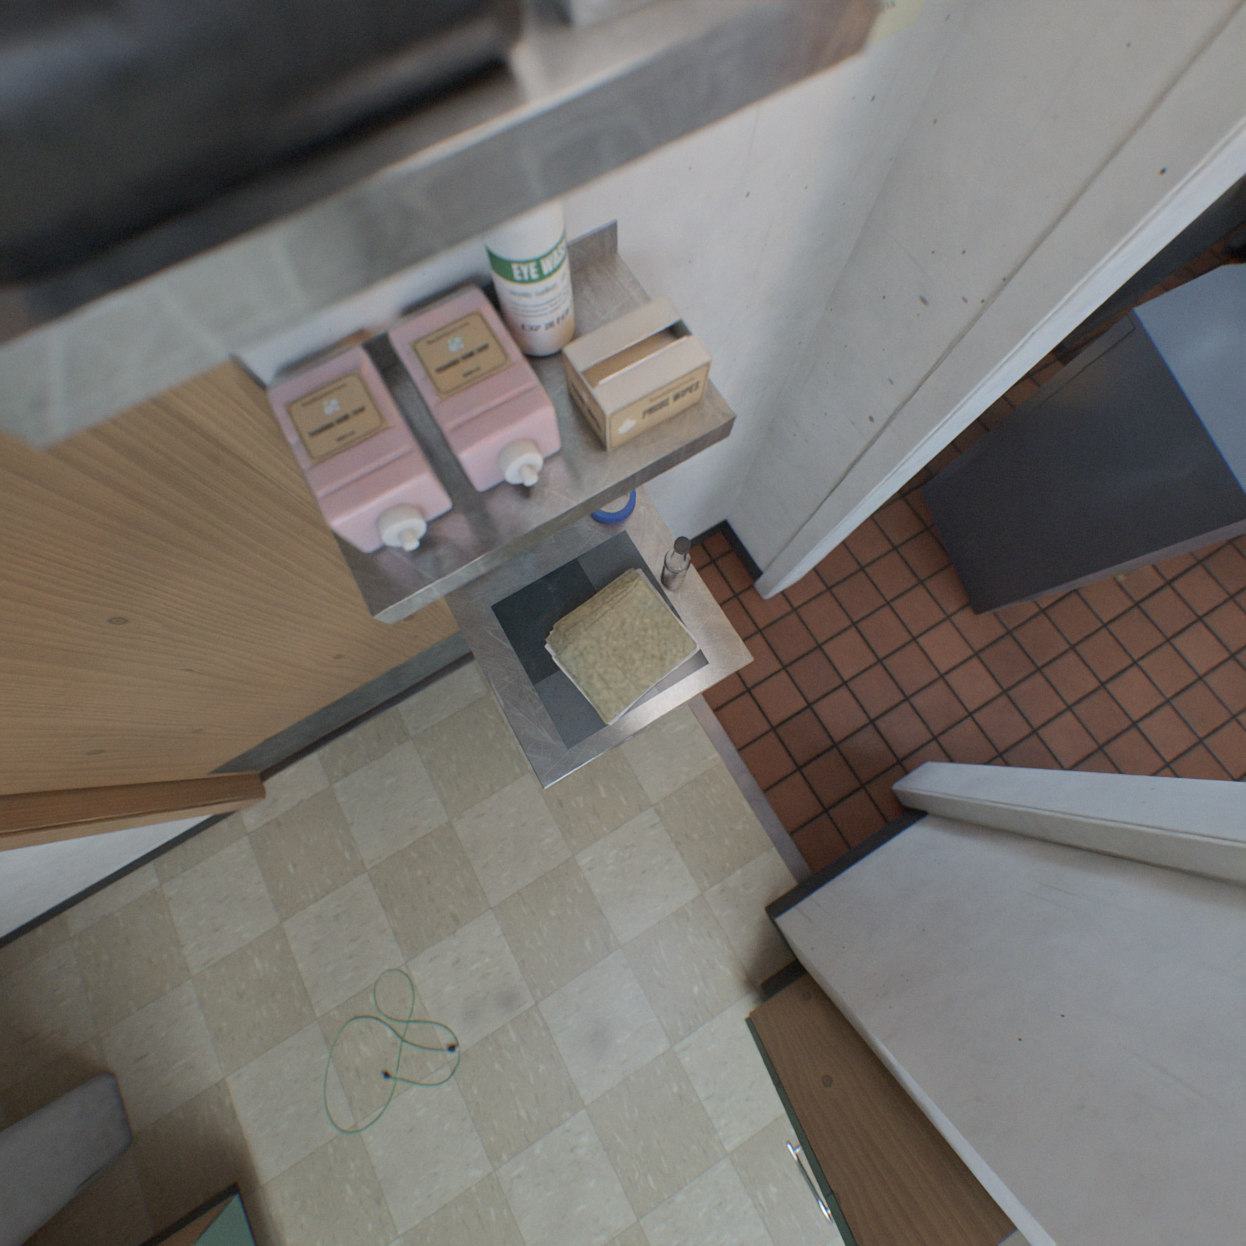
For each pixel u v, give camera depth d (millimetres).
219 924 1569
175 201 170
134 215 167
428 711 1709
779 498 1361
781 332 891
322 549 847
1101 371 1175
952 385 744
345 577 953
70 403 191
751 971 1512
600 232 526
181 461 578
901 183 676
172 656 881
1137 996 690
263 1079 1471
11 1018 1519
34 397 184
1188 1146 524
